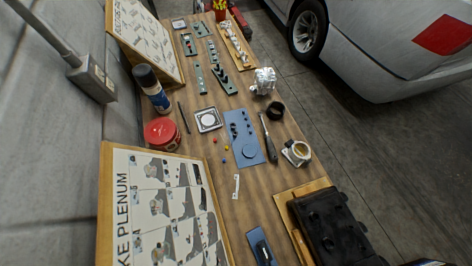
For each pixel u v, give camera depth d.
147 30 0.694
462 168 1.485
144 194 0.323
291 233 0.475
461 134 1.651
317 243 0.407
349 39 1.408
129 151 0.340
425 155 1.540
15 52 0.254
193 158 0.532
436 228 1.259
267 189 0.543
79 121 0.343
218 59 0.834
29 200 0.214
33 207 0.216
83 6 0.497
